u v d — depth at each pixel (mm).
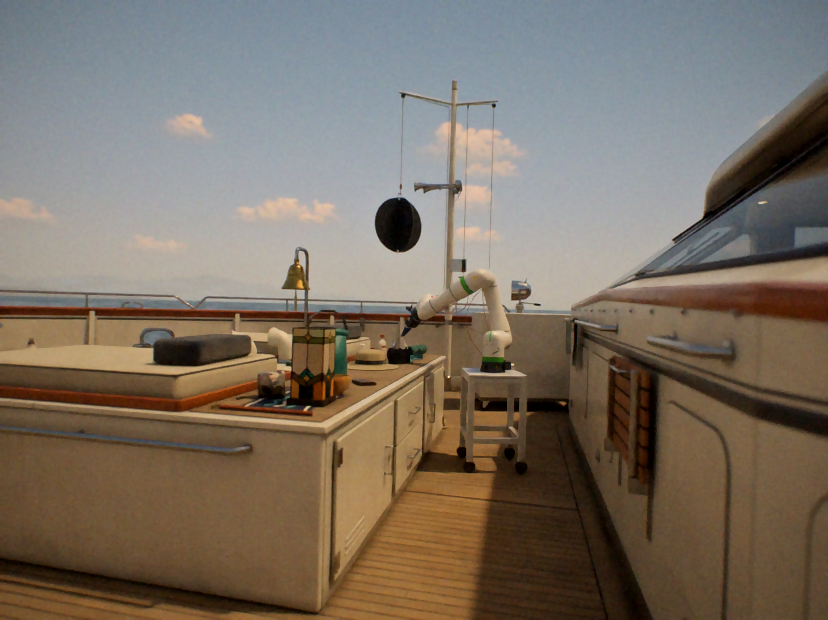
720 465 964
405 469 2622
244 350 2277
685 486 1164
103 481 1748
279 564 1602
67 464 1781
